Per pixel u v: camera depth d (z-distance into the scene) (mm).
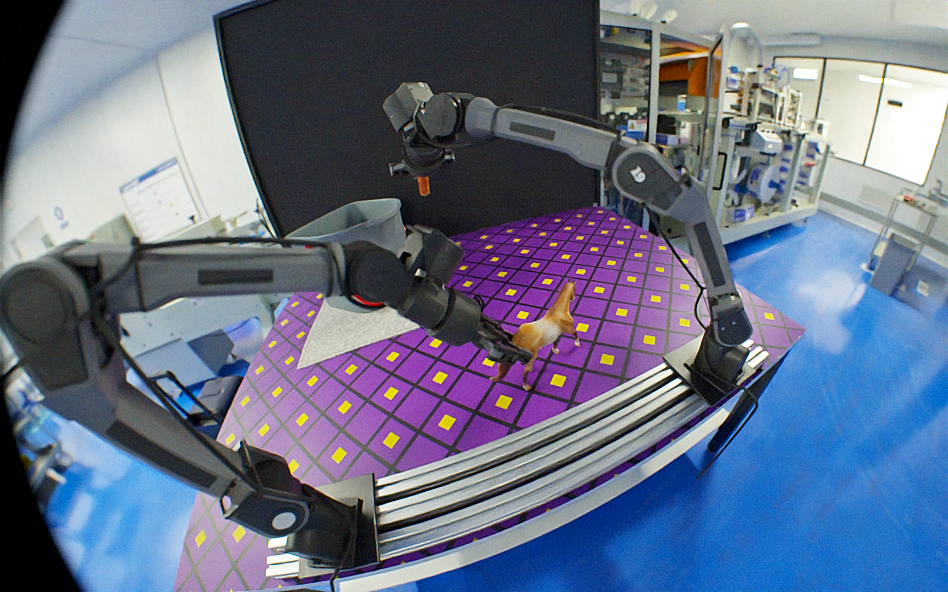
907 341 1353
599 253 959
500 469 344
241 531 179
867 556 496
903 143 3425
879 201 3035
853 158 4516
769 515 743
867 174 3099
